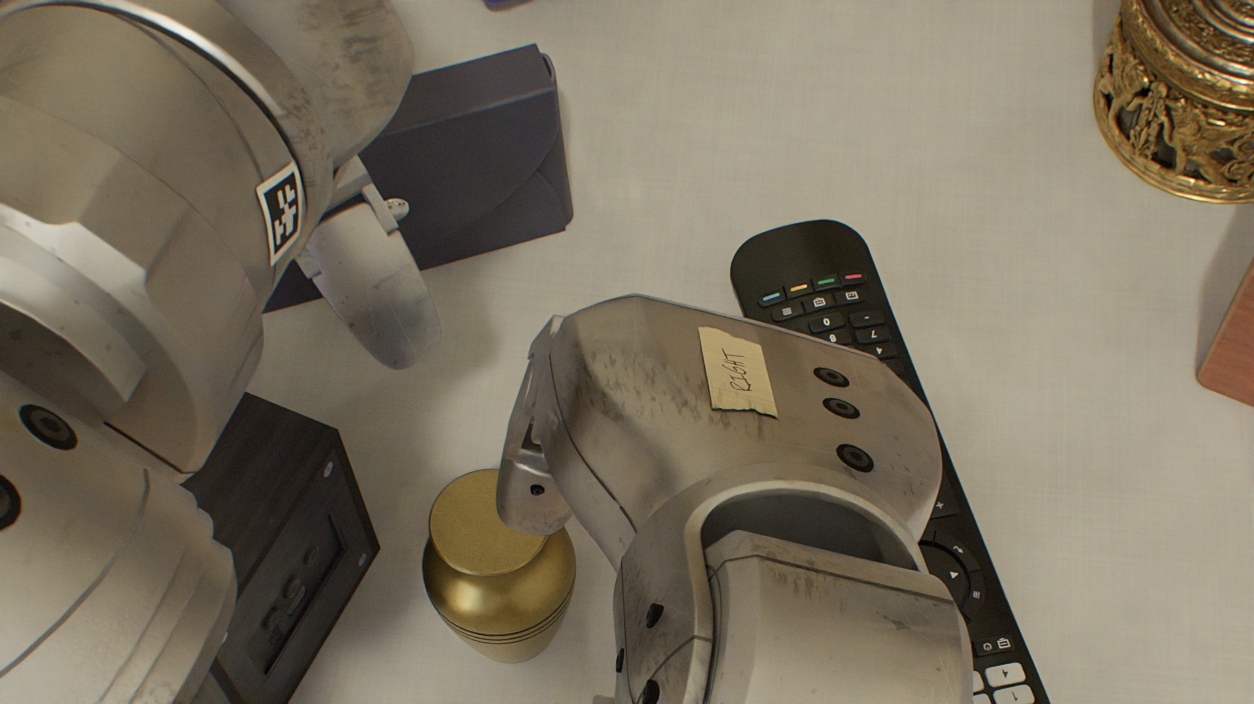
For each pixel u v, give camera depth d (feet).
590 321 1.247
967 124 2.261
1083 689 1.932
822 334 2.051
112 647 0.767
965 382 2.098
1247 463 2.054
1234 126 2.082
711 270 2.163
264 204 0.976
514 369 2.100
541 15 2.330
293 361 2.101
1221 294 2.153
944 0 2.346
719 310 2.139
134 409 0.937
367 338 1.488
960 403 2.086
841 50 2.310
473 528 1.730
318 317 2.128
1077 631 1.962
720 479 1.063
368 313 1.479
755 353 1.247
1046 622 1.966
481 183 2.024
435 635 1.953
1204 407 2.086
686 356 1.210
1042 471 2.048
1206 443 2.065
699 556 1.015
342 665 1.936
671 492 1.104
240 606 1.705
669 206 2.203
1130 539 2.011
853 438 1.181
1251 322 1.960
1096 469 2.050
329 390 2.085
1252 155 2.127
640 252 2.174
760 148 2.243
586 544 2.002
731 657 0.928
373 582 1.979
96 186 0.870
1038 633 1.960
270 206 0.981
